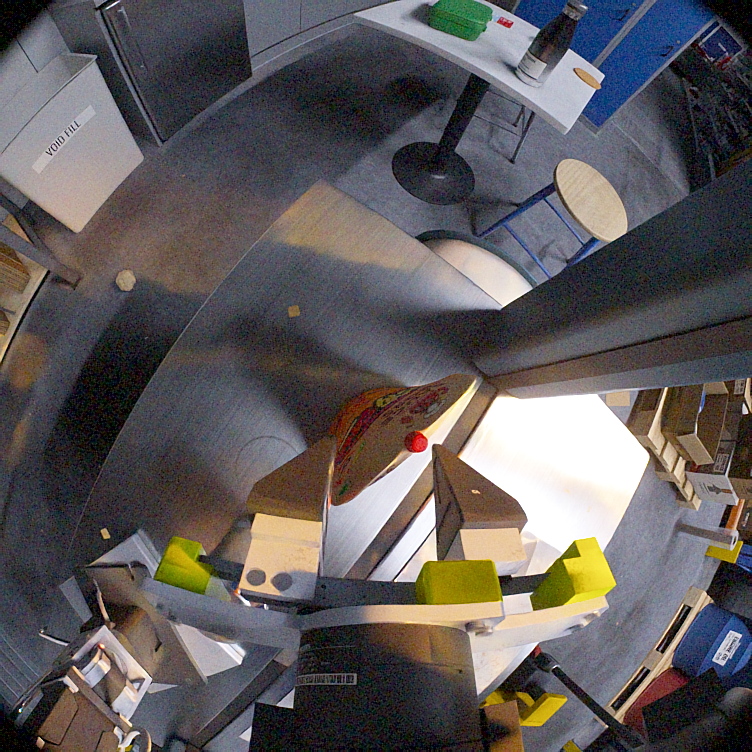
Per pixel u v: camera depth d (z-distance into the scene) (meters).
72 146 0.663
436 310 0.357
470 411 0.357
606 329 0.165
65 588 0.242
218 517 0.304
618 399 1.305
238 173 1.143
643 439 1.210
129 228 1.055
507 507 0.113
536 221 1.323
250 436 0.318
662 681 1.043
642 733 0.812
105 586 0.250
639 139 1.637
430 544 0.332
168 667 0.249
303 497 0.109
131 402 1.013
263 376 0.325
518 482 0.354
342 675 0.060
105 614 0.211
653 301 0.124
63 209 0.833
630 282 0.140
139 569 0.262
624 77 0.985
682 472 1.195
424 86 1.329
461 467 0.142
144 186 1.076
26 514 0.856
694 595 1.265
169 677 0.247
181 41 0.659
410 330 0.350
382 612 0.074
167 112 0.934
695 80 2.393
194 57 0.785
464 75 1.389
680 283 0.104
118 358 1.016
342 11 1.128
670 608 1.313
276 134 1.182
